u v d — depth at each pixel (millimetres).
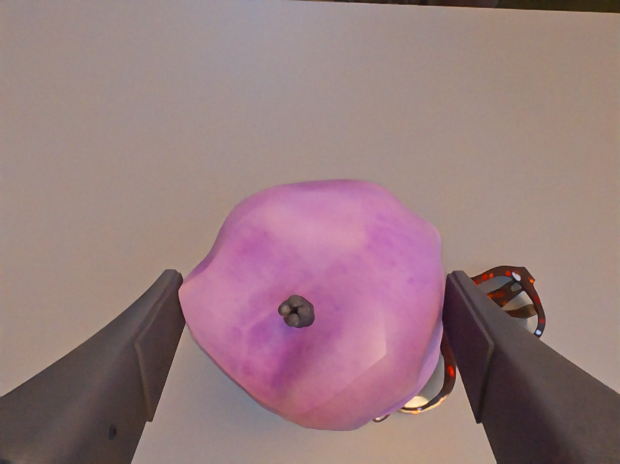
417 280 123
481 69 473
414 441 319
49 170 380
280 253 123
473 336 111
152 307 114
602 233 404
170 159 395
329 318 119
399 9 499
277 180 396
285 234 123
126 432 97
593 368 352
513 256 386
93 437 83
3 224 357
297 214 124
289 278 124
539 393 85
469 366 114
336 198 128
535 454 82
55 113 404
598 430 76
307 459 308
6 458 71
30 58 427
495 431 100
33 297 336
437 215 396
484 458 318
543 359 94
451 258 380
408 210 137
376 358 110
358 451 313
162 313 117
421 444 319
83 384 87
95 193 376
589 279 384
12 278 341
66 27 446
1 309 331
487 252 385
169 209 376
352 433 317
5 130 393
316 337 119
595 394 84
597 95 473
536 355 95
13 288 338
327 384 112
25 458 72
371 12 494
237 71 443
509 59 483
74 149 391
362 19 488
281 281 124
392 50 473
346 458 311
